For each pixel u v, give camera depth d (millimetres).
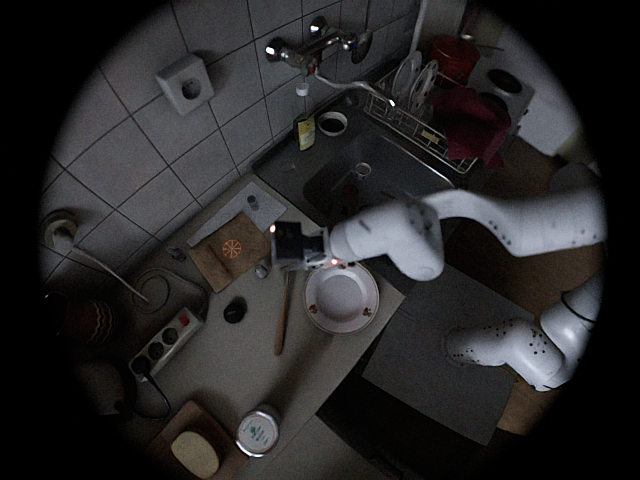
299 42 588
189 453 452
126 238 566
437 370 686
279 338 586
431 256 367
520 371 444
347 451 503
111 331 527
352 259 415
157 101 425
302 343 591
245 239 685
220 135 603
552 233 288
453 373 682
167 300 619
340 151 822
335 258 431
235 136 644
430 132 809
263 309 619
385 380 675
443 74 936
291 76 652
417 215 357
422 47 982
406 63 793
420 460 1145
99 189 438
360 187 956
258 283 644
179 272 649
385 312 624
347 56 773
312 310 602
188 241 681
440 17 920
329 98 861
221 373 559
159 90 414
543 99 1671
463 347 611
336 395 1272
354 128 860
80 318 450
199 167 616
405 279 658
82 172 389
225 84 516
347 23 663
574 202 272
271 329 602
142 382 540
